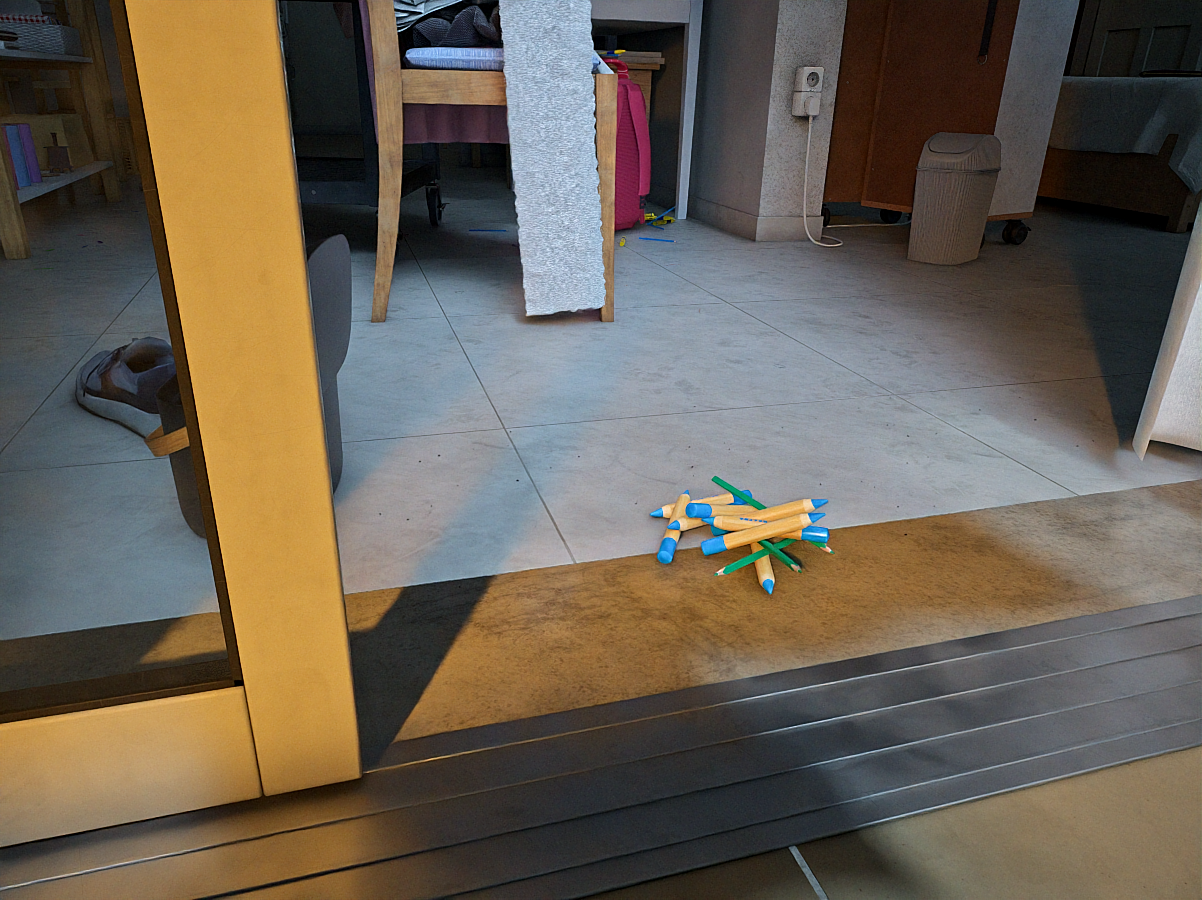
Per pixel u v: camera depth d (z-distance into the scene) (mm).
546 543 838
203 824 509
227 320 408
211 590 748
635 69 2984
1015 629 715
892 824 526
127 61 358
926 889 483
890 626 721
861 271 2159
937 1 2381
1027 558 833
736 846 503
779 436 1113
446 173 4256
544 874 482
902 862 500
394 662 661
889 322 1683
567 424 1135
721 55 2667
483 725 598
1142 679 657
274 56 371
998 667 667
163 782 496
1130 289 2030
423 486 950
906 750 580
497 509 903
